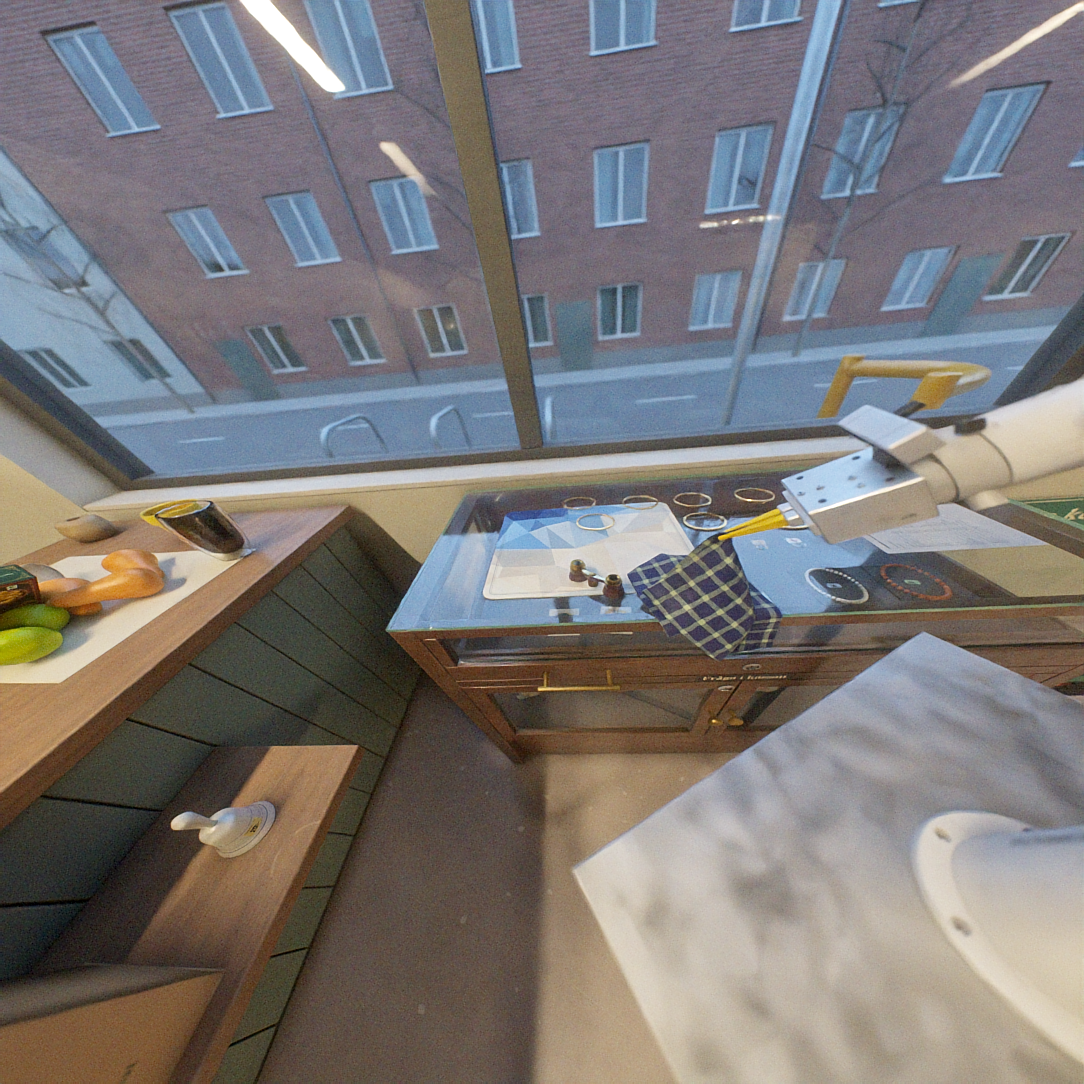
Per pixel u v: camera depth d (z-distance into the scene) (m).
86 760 0.424
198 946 0.371
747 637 0.448
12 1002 0.280
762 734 0.784
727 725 0.739
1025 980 0.184
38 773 0.359
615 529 0.623
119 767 0.452
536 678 0.567
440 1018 0.662
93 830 0.424
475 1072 0.610
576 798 0.954
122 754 0.456
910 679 0.343
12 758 0.364
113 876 0.430
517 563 0.558
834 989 0.192
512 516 0.706
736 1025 0.185
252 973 0.356
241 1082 0.556
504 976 0.699
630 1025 0.637
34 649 0.470
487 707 0.674
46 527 1.000
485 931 0.754
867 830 0.249
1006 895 0.186
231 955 0.363
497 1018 0.656
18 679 0.462
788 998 0.191
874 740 0.299
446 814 0.949
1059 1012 0.175
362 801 0.897
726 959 0.205
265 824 0.458
